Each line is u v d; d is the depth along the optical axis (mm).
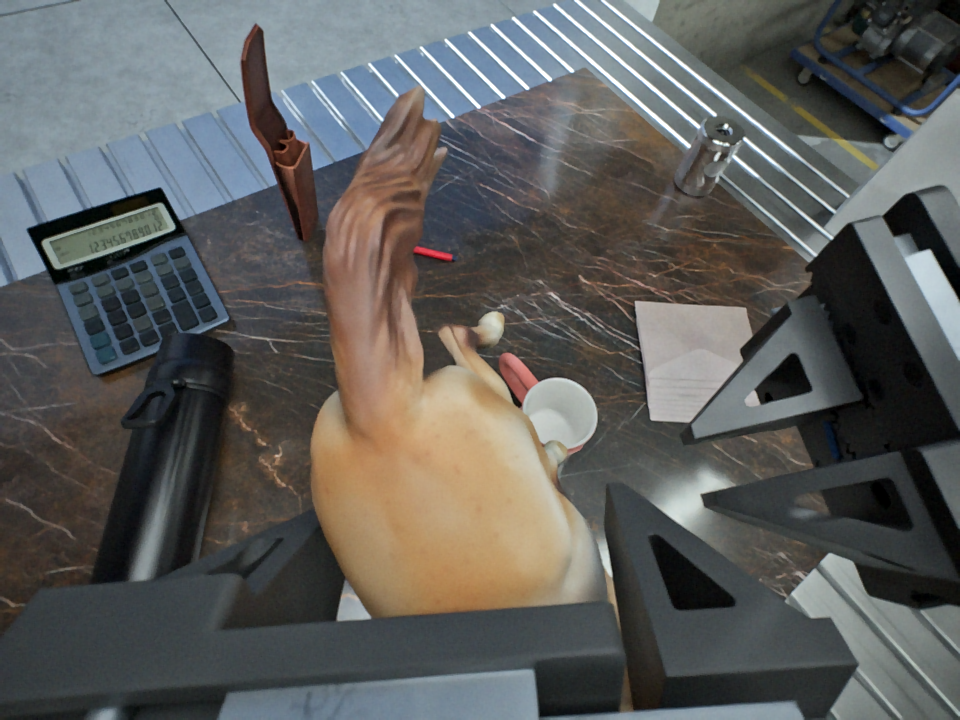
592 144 782
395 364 96
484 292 633
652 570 102
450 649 66
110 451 498
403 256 110
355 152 722
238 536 475
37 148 1738
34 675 67
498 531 94
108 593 77
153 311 557
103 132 1803
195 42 2081
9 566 446
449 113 783
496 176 729
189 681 65
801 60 2294
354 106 765
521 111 800
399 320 102
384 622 70
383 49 2192
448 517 93
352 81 791
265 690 66
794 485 127
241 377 548
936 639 502
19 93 1844
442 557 94
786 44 2554
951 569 108
